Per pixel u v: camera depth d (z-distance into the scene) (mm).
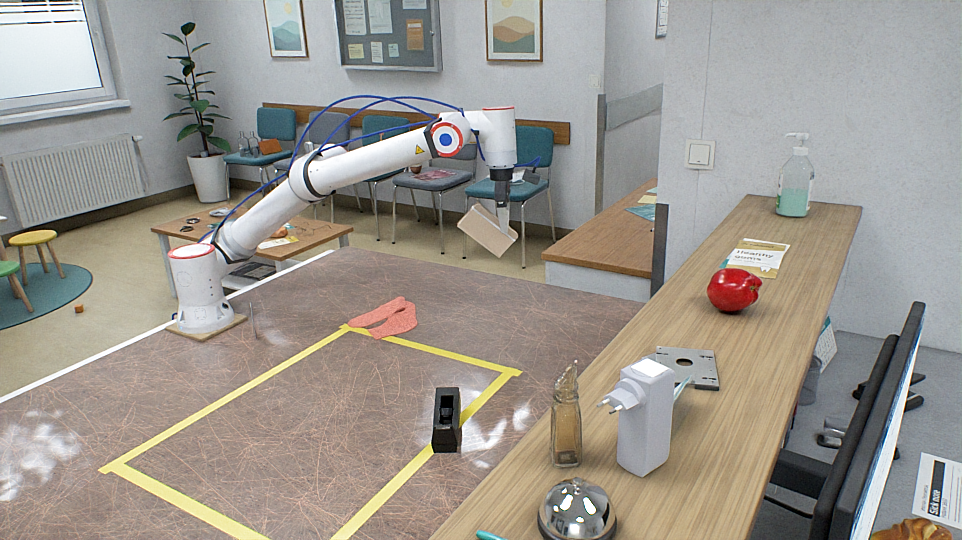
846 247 1487
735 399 950
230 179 6638
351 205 5879
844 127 1730
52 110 5307
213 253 1817
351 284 2134
